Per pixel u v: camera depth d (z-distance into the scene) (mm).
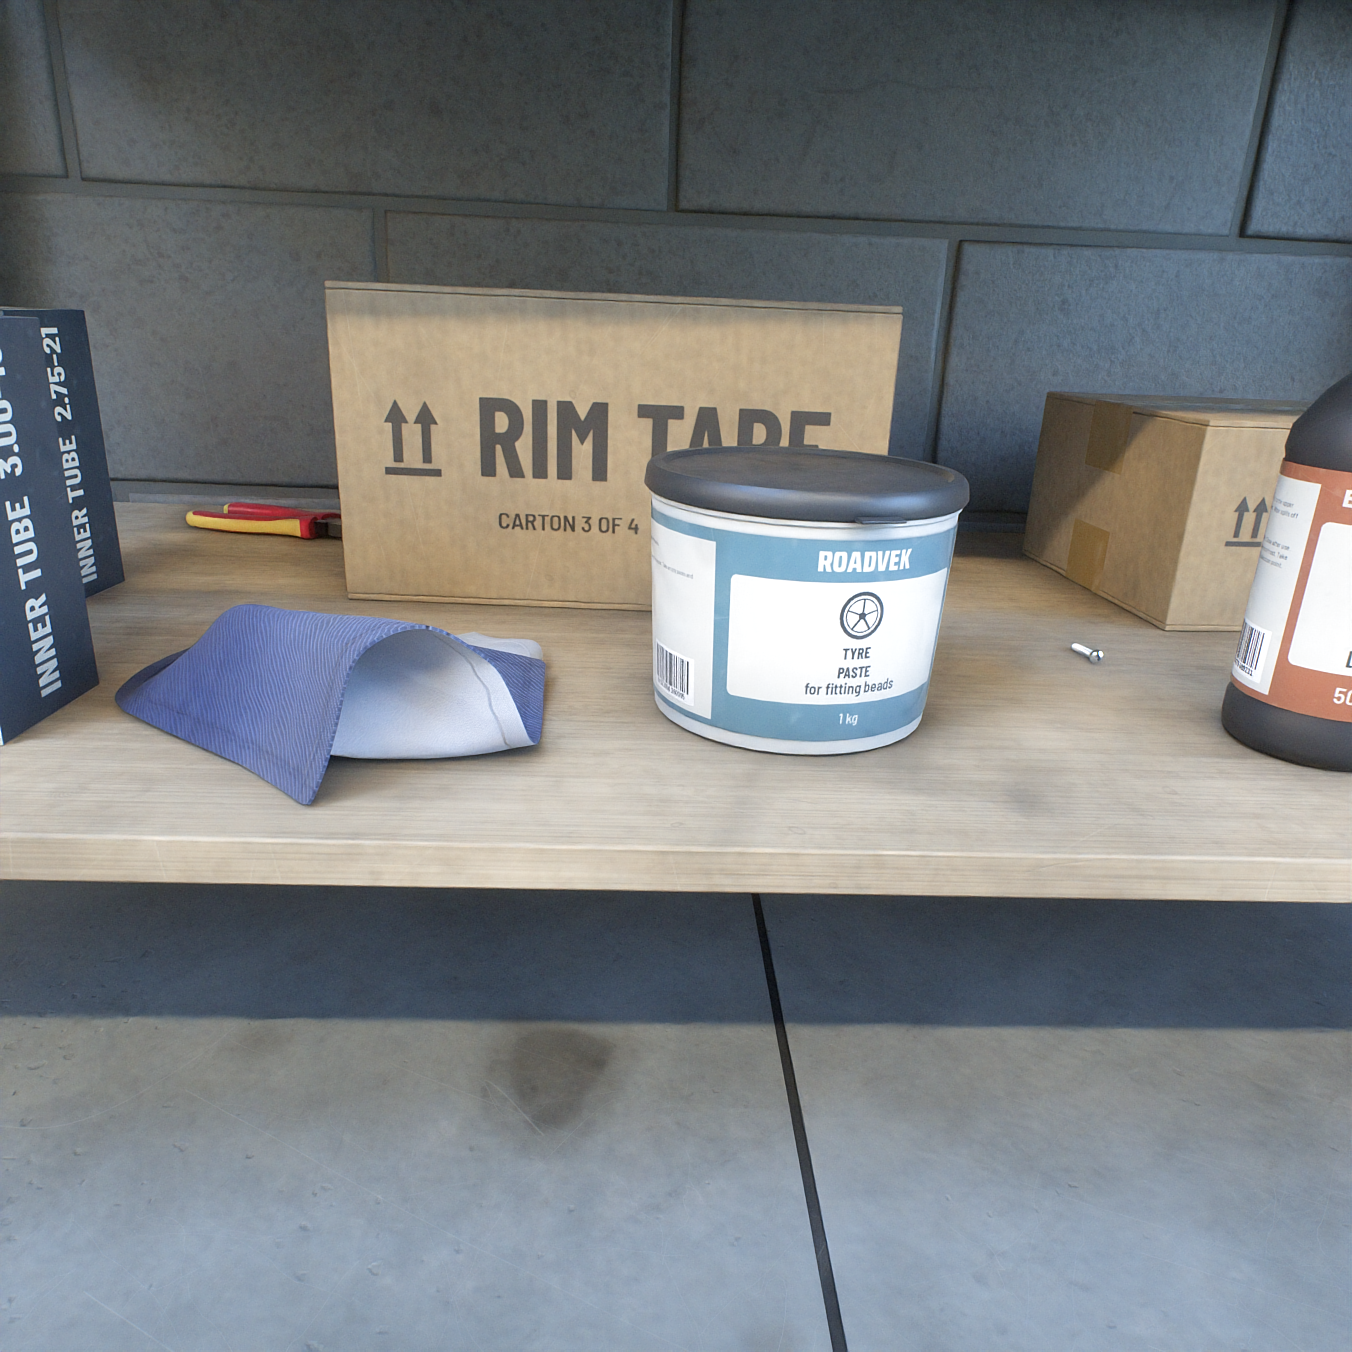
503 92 750
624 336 527
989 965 638
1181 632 585
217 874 323
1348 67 765
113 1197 448
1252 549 573
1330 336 831
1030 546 755
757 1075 537
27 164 756
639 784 367
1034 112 768
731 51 746
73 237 774
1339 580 382
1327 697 394
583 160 768
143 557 647
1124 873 335
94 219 770
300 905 669
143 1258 421
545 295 520
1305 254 811
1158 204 794
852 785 374
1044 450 733
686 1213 453
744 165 773
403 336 527
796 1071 541
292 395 819
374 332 526
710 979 613
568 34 739
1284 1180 485
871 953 645
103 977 591
